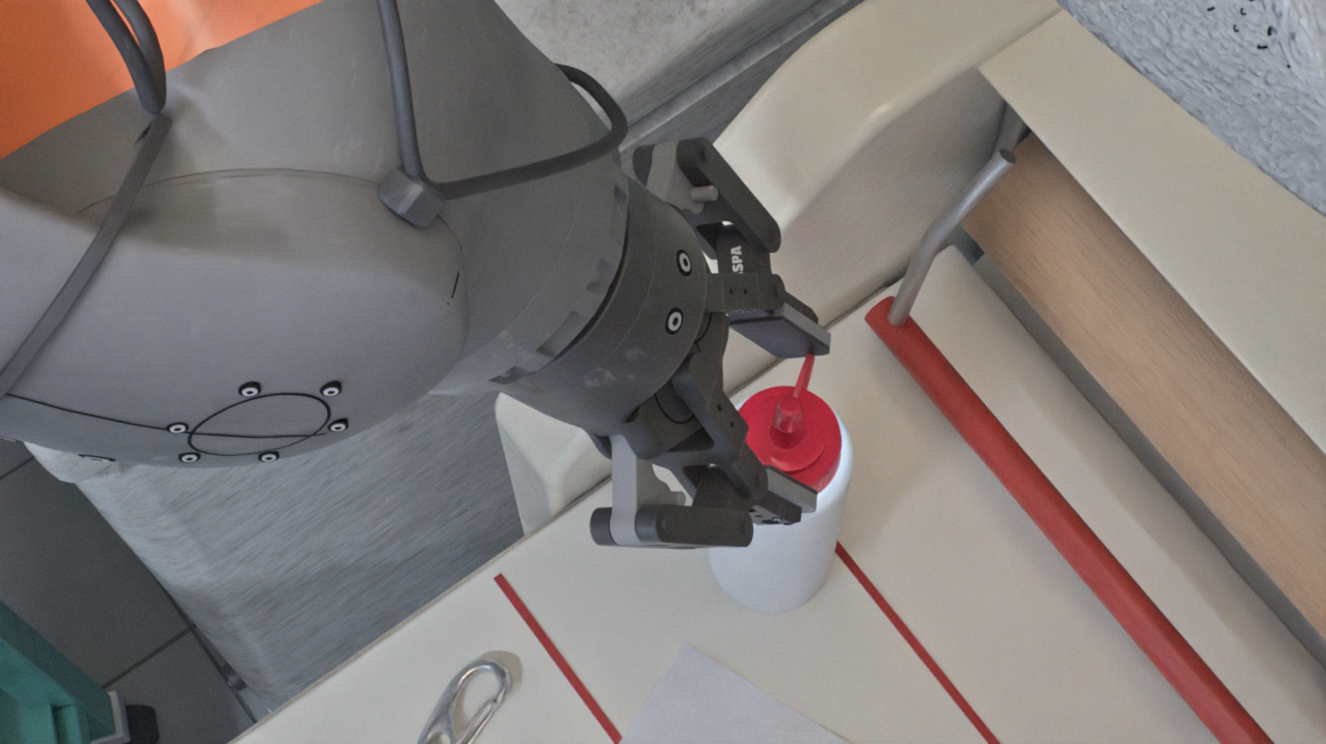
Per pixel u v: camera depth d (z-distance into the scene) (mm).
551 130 578
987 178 831
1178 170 809
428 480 1308
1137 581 924
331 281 480
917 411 951
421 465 1279
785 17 1091
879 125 811
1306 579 840
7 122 489
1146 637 869
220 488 1120
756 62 1113
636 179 1137
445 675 911
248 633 1330
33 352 461
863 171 837
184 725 1788
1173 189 806
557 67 609
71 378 473
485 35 541
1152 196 805
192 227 469
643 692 908
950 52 815
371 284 486
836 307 962
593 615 920
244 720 1789
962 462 942
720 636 916
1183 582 924
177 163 479
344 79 491
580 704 907
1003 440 896
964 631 917
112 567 1833
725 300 716
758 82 1136
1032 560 927
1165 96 819
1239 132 471
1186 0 452
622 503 689
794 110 820
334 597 1373
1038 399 952
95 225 457
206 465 530
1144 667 912
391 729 904
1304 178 467
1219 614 919
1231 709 858
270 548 1234
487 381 611
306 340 487
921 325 964
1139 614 871
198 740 1783
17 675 1491
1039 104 818
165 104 470
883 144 827
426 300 500
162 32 478
